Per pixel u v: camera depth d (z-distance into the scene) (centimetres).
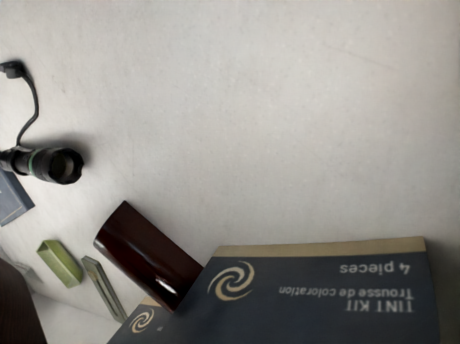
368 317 10.2
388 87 10.7
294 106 12.9
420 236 12.8
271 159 14.8
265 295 13.9
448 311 14.0
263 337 11.5
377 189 12.9
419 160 11.4
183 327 13.9
